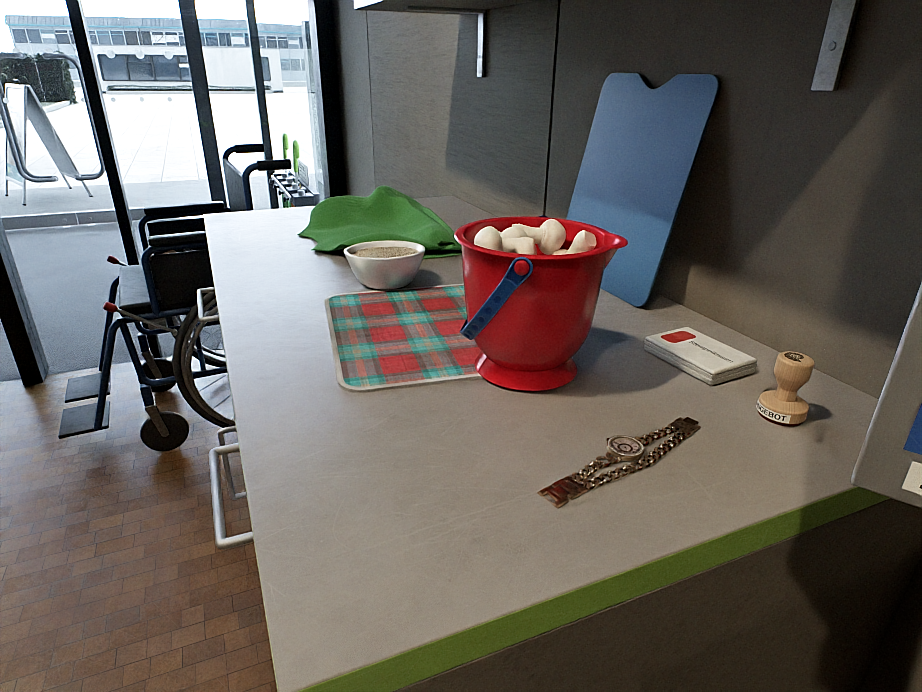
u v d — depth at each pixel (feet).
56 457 6.490
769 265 2.253
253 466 1.582
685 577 1.375
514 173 3.957
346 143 8.162
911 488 0.928
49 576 4.982
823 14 1.915
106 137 7.258
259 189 20.717
